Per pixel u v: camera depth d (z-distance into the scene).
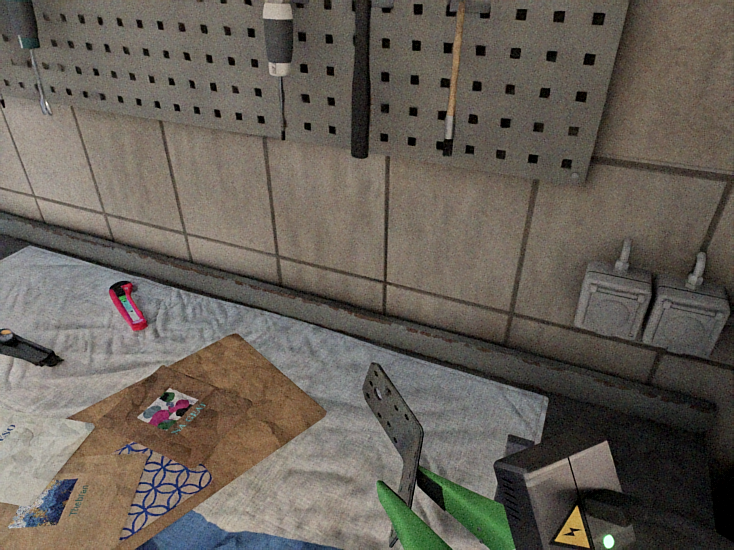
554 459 0.198
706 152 0.562
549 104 0.579
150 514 0.606
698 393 0.708
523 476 0.193
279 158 0.793
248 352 0.840
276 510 0.612
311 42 0.656
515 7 0.545
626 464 0.667
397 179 0.729
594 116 0.567
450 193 0.707
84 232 1.094
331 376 0.797
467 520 0.318
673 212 0.604
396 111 0.656
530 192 0.661
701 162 0.568
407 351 0.846
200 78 0.752
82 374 0.801
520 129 0.606
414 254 0.782
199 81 0.755
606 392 0.727
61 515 0.603
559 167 0.610
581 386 0.739
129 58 0.786
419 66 0.616
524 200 0.670
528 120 0.597
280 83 0.650
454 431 0.709
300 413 0.734
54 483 0.639
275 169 0.807
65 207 1.077
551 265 0.700
